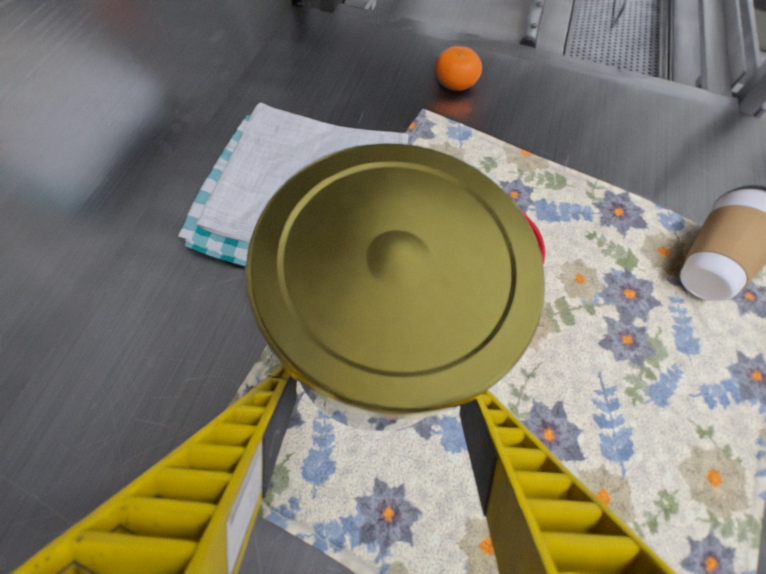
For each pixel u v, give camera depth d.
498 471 0.117
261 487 0.124
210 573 0.084
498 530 0.113
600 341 0.384
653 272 0.417
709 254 0.375
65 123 0.323
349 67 0.543
